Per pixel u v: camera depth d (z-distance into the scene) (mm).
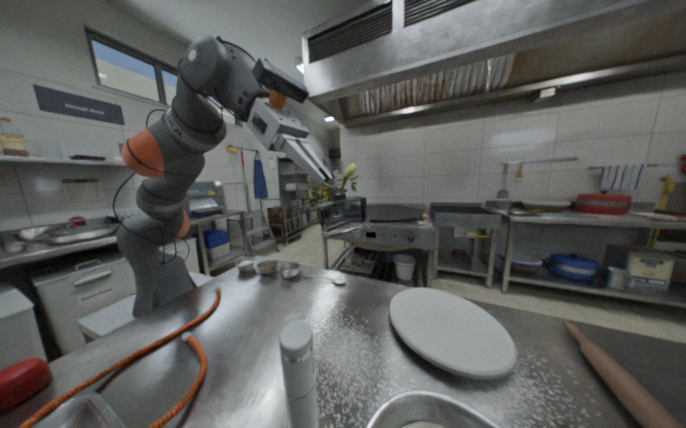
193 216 1857
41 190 1390
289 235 3459
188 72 353
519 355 367
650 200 1622
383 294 576
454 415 259
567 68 1570
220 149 2686
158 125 475
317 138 5448
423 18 1320
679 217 1308
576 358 356
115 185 1738
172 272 796
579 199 1639
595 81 1570
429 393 277
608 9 877
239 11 1805
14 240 1287
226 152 2774
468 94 1912
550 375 329
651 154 1580
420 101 2090
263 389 325
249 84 357
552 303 1579
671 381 312
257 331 453
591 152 1726
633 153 1621
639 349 369
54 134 1433
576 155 1770
